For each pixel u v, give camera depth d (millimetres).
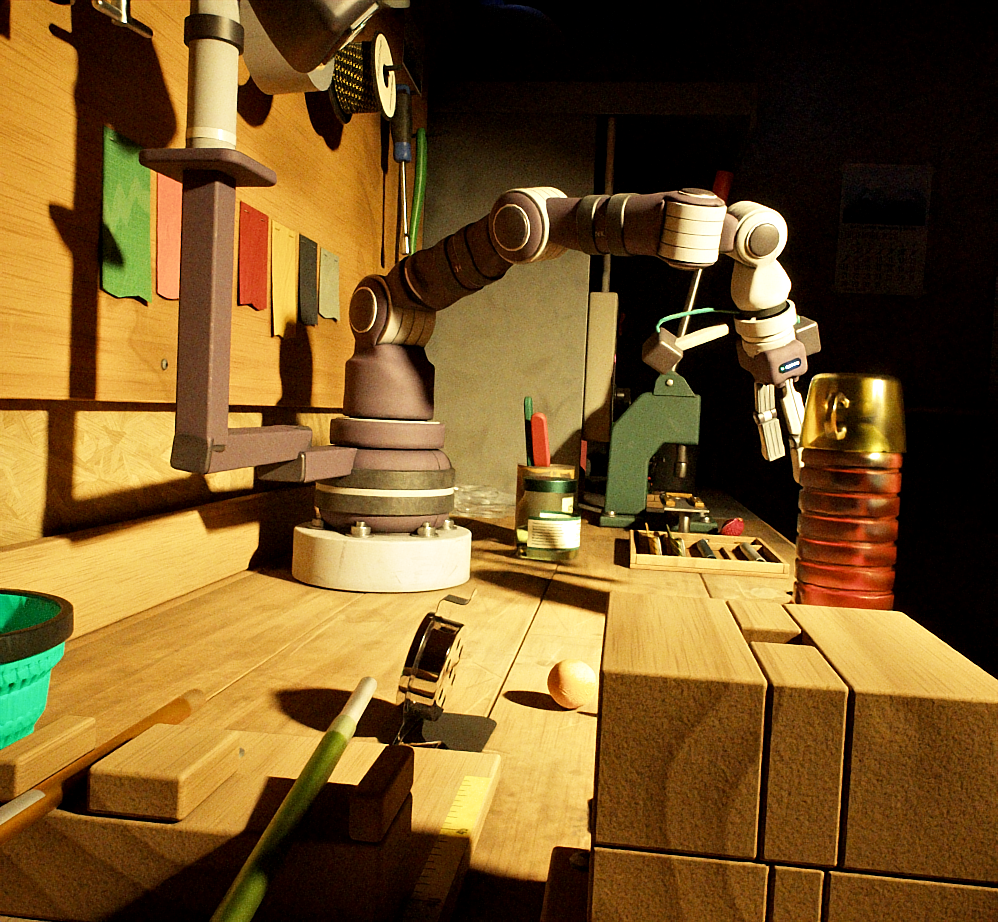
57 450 618
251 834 259
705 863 201
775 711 198
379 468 826
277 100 908
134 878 263
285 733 461
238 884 222
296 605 752
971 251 2544
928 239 2556
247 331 865
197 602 746
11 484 573
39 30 547
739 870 200
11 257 532
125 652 593
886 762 196
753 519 1578
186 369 542
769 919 200
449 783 379
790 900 199
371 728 474
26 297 547
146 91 668
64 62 572
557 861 309
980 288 2544
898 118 2554
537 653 637
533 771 428
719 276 2628
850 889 198
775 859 200
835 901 198
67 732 291
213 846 260
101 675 542
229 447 573
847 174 2572
